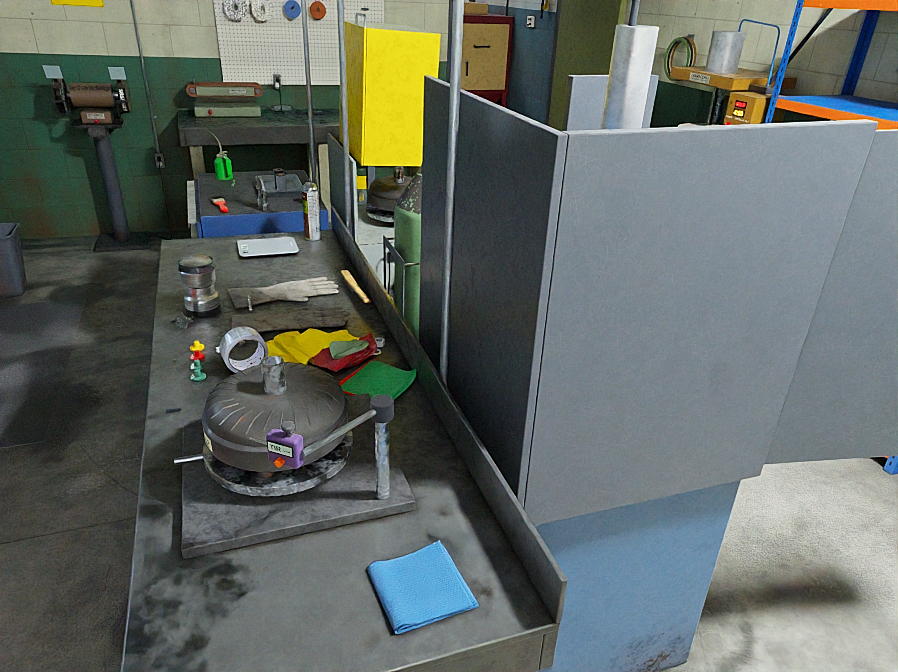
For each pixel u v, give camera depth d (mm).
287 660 1058
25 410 3069
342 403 1391
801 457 1719
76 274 4449
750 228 1315
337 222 2713
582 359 1327
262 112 4977
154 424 1588
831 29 3463
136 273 4506
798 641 2156
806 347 1553
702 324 1391
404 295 2256
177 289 2262
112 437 2931
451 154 1401
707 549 1825
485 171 1392
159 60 4727
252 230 2908
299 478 1331
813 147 1274
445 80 5434
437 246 1761
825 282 1476
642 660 1973
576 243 1196
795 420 1655
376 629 1113
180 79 4820
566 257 1203
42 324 3798
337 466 1378
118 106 4468
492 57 6850
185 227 5289
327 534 1296
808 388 1613
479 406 1602
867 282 1494
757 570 2408
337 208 3256
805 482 2854
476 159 1431
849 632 2198
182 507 1313
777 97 3243
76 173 4877
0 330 3718
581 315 1275
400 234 2173
